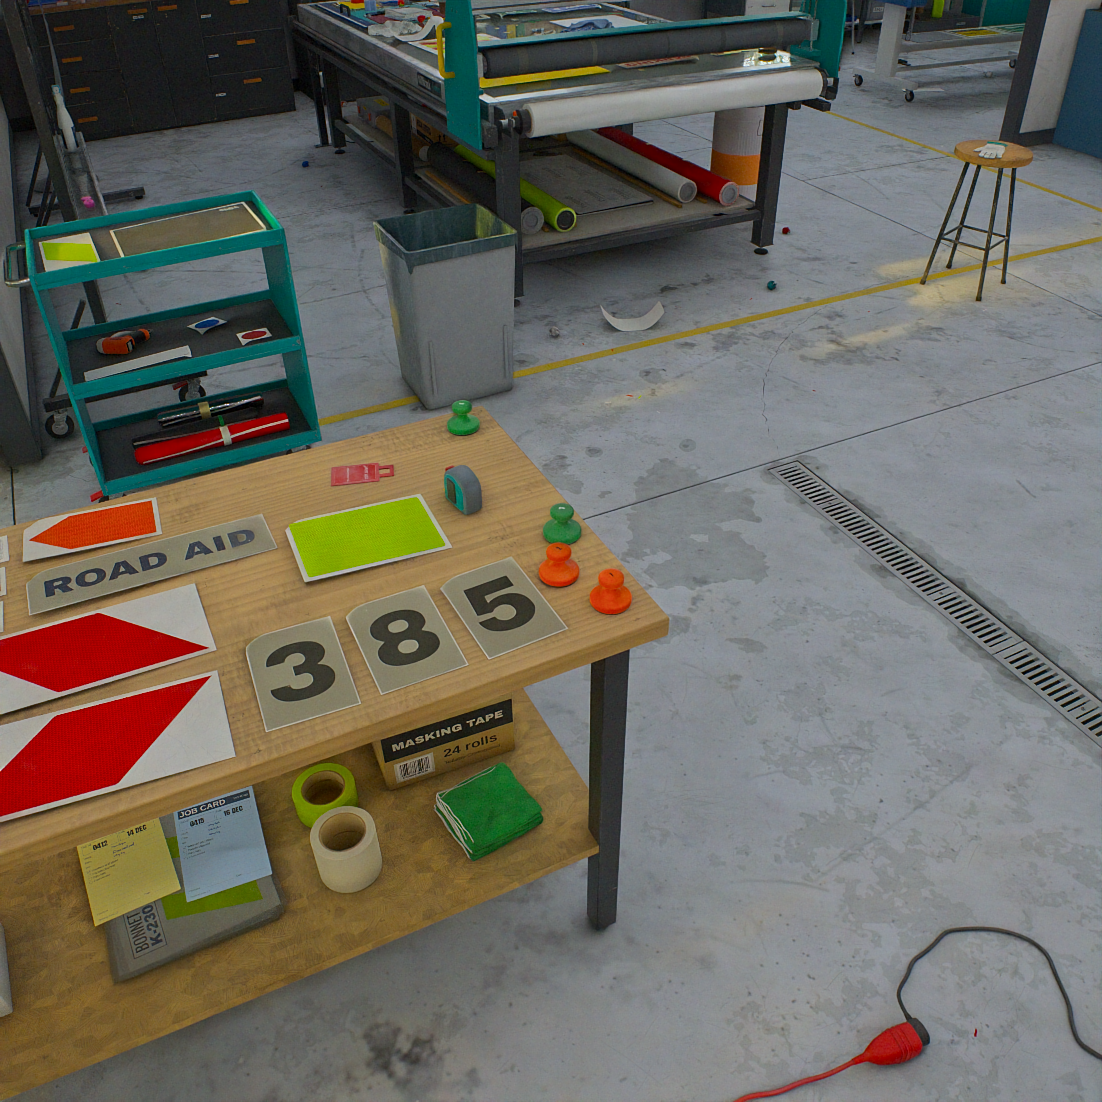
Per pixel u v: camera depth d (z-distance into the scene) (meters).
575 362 3.877
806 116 6.937
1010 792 2.170
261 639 1.359
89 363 2.916
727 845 2.078
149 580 1.474
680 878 2.016
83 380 2.828
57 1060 1.431
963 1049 1.714
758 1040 1.740
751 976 1.840
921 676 2.467
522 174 5.045
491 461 1.737
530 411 3.572
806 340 4.009
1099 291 4.400
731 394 3.652
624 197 4.720
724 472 3.230
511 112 3.729
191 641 1.371
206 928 1.594
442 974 1.855
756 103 4.005
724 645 2.572
